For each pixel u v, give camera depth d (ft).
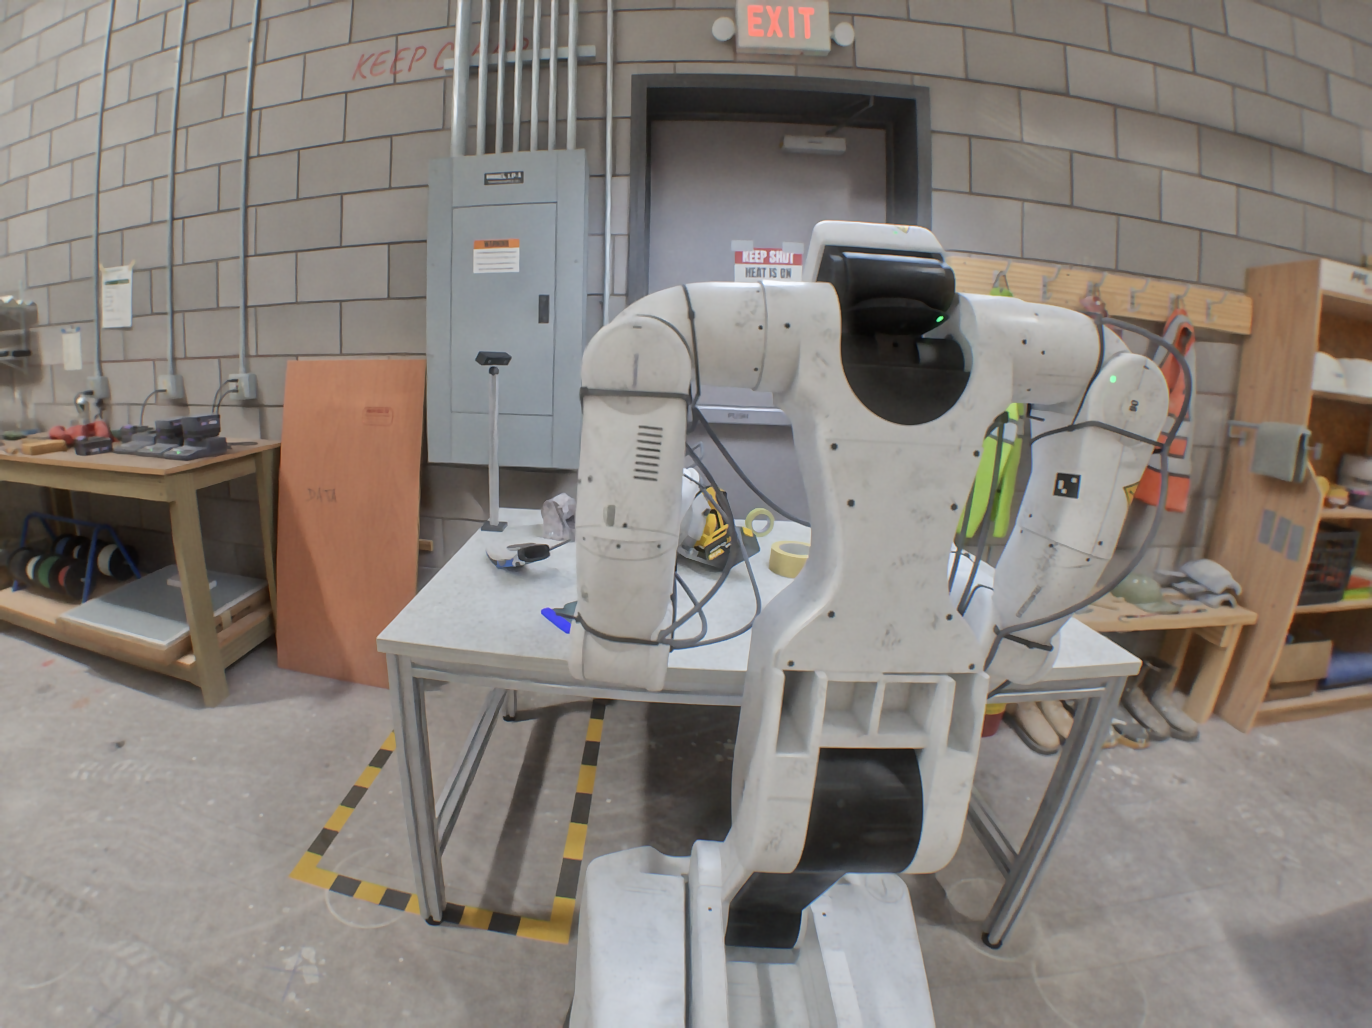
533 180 5.138
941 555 1.308
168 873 3.195
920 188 4.924
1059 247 4.769
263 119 5.984
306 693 5.811
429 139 5.712
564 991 2.705
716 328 1.408
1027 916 2.788
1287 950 1.800
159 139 6.271
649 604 1.465
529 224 5.220
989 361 1.269
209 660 5.301
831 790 1.336
